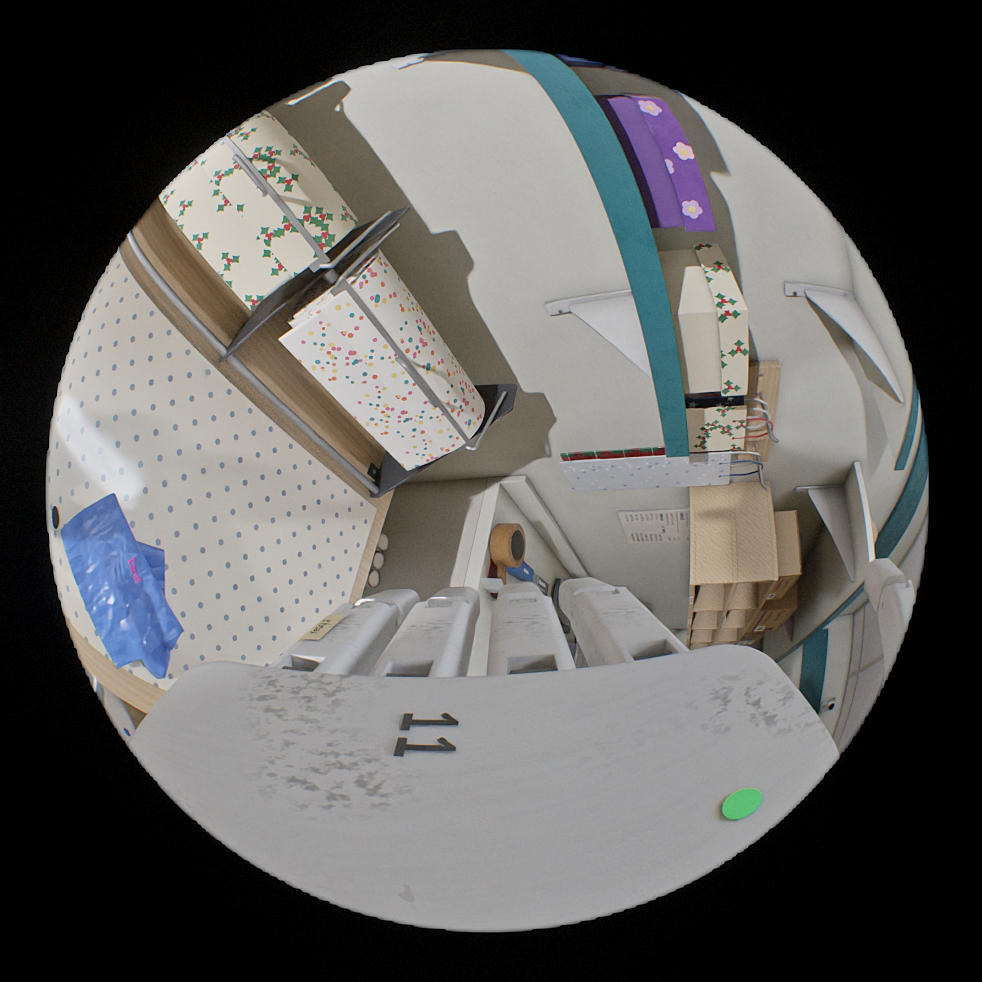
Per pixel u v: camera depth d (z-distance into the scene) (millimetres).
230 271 348
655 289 334
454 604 100
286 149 273
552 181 436
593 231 494
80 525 245
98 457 283
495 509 1095
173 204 230
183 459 402
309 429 572
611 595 96
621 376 735
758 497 881
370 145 404
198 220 275
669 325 366
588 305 597
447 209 503
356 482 685
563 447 967
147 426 352
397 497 1261
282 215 320
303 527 575
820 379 575
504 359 762
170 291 340
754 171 297
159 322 347
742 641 1404
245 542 482
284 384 551
